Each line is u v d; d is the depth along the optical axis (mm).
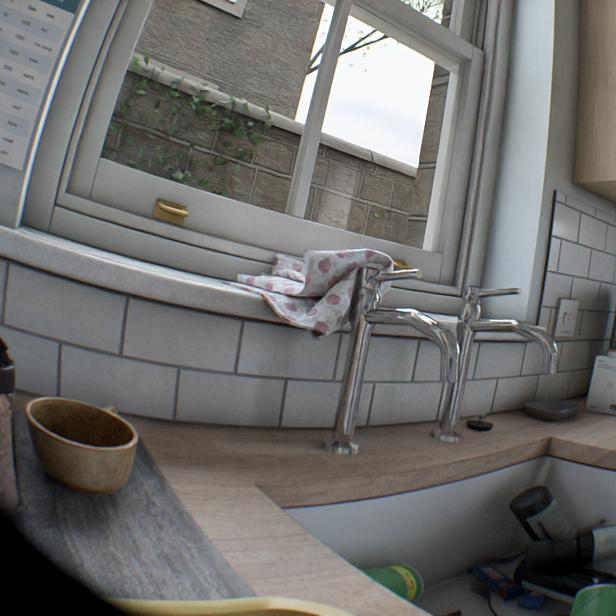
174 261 658
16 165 414
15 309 391
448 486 558
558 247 1044
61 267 419
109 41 627
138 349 483
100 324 458
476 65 1180
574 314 1059
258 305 568
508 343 907
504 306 1007
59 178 558
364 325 593
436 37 1100
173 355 511
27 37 428
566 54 1162
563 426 785
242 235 766
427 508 530
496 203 1115
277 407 589
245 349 574
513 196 1085
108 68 642
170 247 657
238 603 126
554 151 1077
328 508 439
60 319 427
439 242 1070
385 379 710
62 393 407
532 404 899
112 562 172
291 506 416
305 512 420
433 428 724
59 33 456
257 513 324
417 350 759
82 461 237
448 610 444
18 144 418
